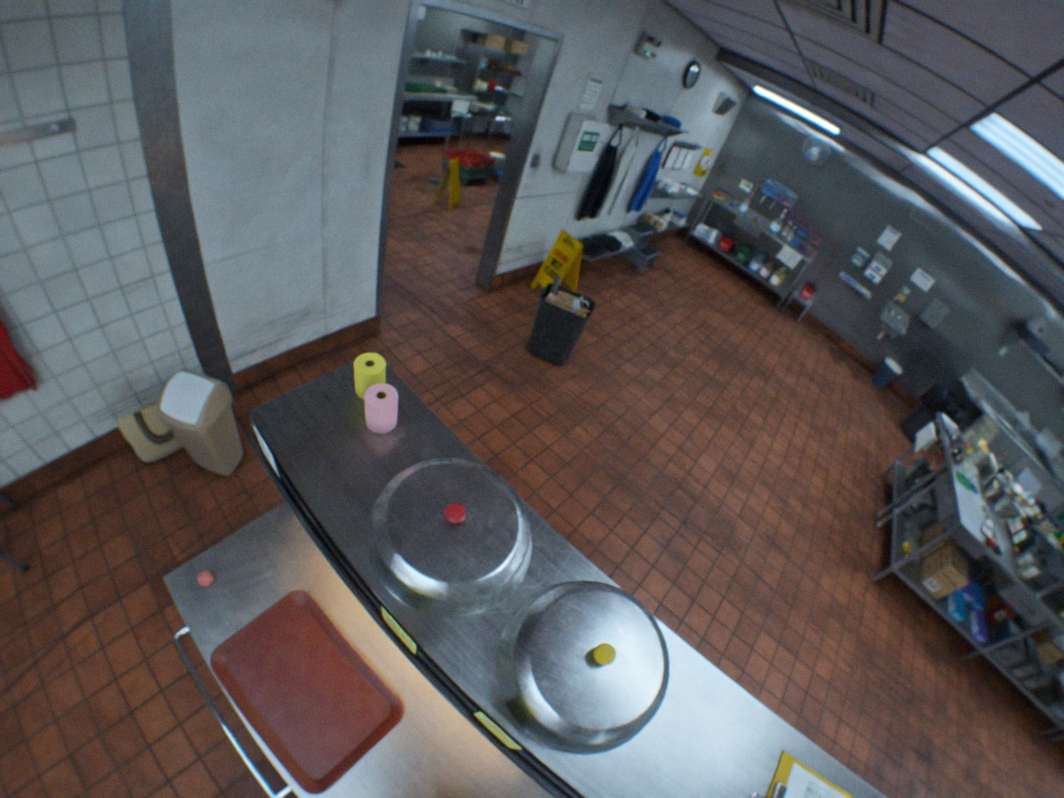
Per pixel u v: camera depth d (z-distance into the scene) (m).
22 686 0.797
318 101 1.494
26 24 0.505
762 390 3.967
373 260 2.428
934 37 0.954
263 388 2.235
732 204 5.719
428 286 3.431
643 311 4.251
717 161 5.672
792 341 5.120
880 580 2.672
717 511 2.695
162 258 1.364
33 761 0.667
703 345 4.176
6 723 0.685
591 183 3.718
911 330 4.876
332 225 2.024
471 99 5.980
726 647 2.015
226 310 1.798
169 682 1.113
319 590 0.905
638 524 2.442
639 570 2.225
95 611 1.129
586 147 3.030
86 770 0.755
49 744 0.735
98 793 0.728
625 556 2.264
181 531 1.530
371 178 2.017
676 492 2.706
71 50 0.652
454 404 2.646
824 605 2.376
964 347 4.433
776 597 2.331
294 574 0.907
